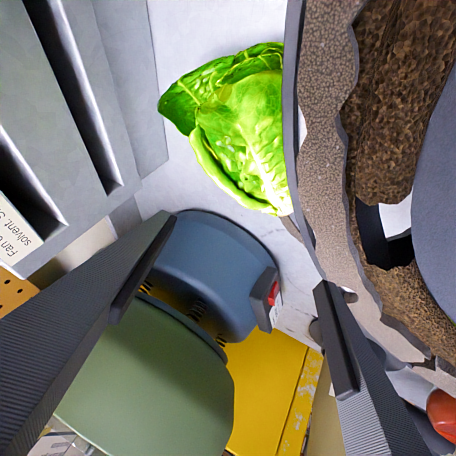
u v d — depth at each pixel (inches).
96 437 6.72
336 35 2.03
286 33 2.28
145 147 10.36
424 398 16.47
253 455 16.01
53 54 6.61
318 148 2.75
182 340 9.19
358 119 2.58
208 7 7.03
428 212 3.10
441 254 3.48
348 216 3.38
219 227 12.52
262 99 5.15
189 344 9.27
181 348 8.94
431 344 4.18
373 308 4.18
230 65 6.94
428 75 2.01
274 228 12.05
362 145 2.67
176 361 8.48
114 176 9.44
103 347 7.91
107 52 7.25
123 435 6.93
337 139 2.59
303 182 3.14
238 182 7.27
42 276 14.51
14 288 11.98
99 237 17.38
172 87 7.44
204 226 12.53
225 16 6.98
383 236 4.07
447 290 3.76
